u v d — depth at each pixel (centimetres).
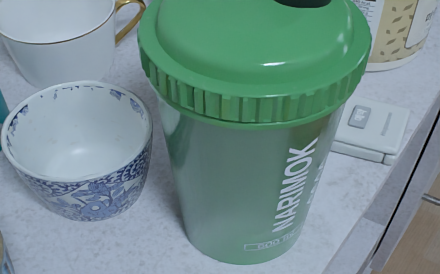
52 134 42.1
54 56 44.9
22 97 48.6
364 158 43.8
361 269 89.3
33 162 41.0
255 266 38.7
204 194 32.1
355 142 42.8
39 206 41.8
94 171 42.8
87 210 38.6
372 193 42.3
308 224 40.7
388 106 44.7
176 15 25.6
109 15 45.4
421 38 48.3
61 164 43.1
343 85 25.3
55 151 42.9
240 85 24.3
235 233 34.8
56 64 45.7
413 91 48.7
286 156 28.3
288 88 24.2
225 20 25.0
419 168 68.2
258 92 24.1
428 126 61.2
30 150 40.7
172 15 25.7
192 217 35.7
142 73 50.2
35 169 41.1
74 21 51.8
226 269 38.6
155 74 26.1
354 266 74.4
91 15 50.8
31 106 39.6
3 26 47.3
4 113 43.7
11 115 38.3
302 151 28.4
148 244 39.9
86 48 45.4
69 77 47.4
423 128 61.8
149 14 27.3
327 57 24.5
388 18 44.7
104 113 41.8
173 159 32.0
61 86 40.0
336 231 40.3
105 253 39.4
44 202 39.4
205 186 31.3
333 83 24.6
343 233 40.2
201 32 24.8
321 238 40.0
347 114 44.3
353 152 43.7
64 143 43.1
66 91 40.4
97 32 44.9
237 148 27.5
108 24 45.7
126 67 50.7
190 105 25.7
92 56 46.6
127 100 39.8
